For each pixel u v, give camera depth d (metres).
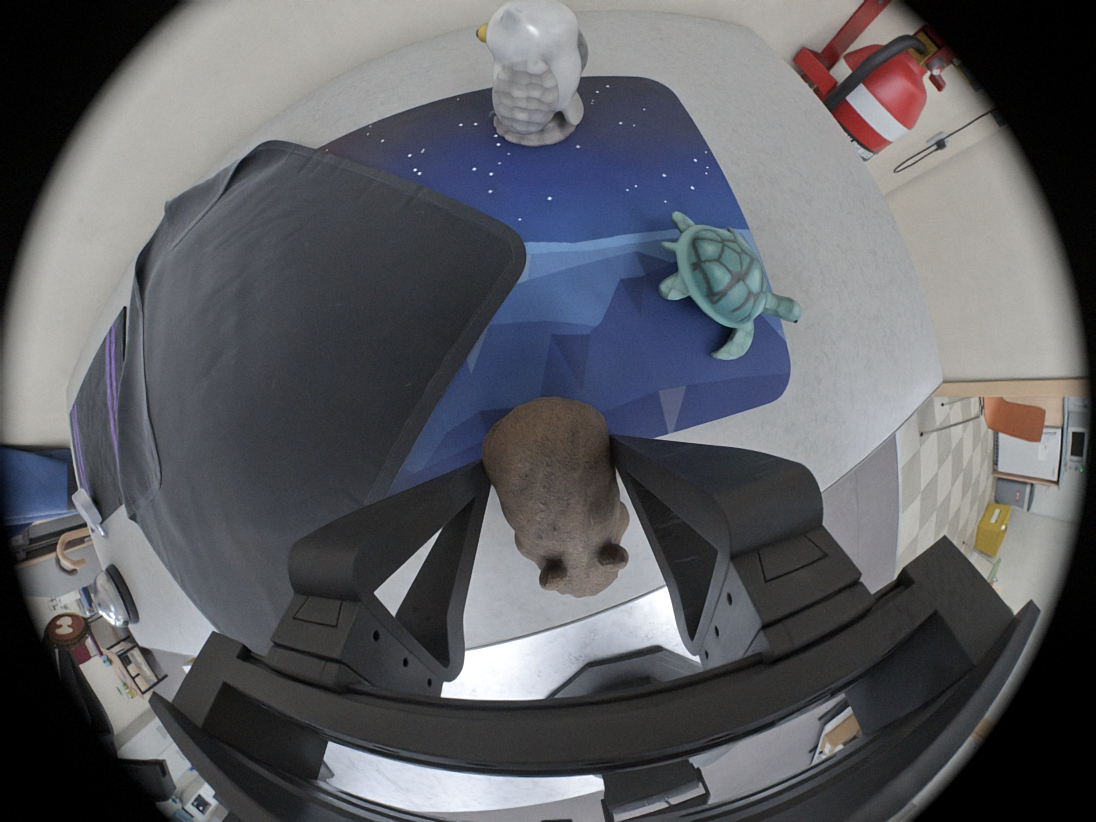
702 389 0.137
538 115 0.103
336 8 0.075
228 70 0.070
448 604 0.076
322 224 0.130
